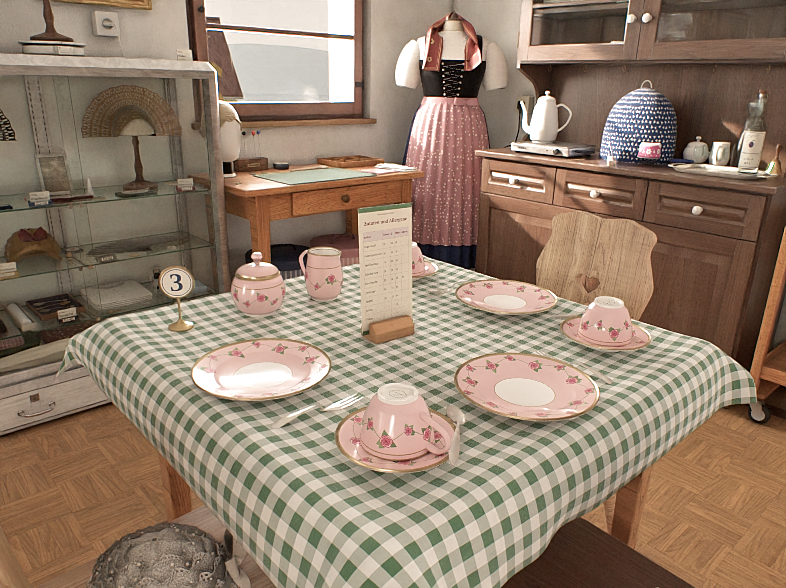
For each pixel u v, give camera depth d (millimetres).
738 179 2161
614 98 2830
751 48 2134
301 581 600
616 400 830
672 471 1964
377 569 540
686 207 2256
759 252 2123
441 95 3053
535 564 961
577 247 1464
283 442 719
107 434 2092
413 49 3036
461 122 3040
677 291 2346
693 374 937
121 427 2135
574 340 990
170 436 804
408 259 1034
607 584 926
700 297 2286
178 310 1044
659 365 939
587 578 936
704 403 950
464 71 2983
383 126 3331
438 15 3386
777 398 2444
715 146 2461
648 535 1681
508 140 3352
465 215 3132
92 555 1565
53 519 1688
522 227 2823
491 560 621
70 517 1697
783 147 2371
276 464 674
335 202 2619
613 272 1403
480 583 610
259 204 2385
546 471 692
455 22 2997
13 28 2118
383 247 998
